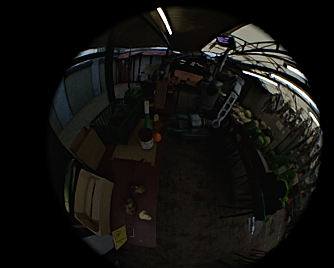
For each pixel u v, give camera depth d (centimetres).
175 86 155.4
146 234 21.0
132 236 17.6
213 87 92.2
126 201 25.9
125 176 36.5
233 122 110.8
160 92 65.2
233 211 103.3
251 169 70.7
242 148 90.2
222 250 48.6
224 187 133.1
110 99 55.0
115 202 26.0
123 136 41.8
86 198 17.2
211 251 49.9
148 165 44.7
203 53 54.6
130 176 37.6
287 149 212.0
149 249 43.1
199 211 99.4
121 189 31.6
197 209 101.1
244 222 86.3
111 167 36.2
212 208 105.0
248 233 66.1
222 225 85.3
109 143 44.6
